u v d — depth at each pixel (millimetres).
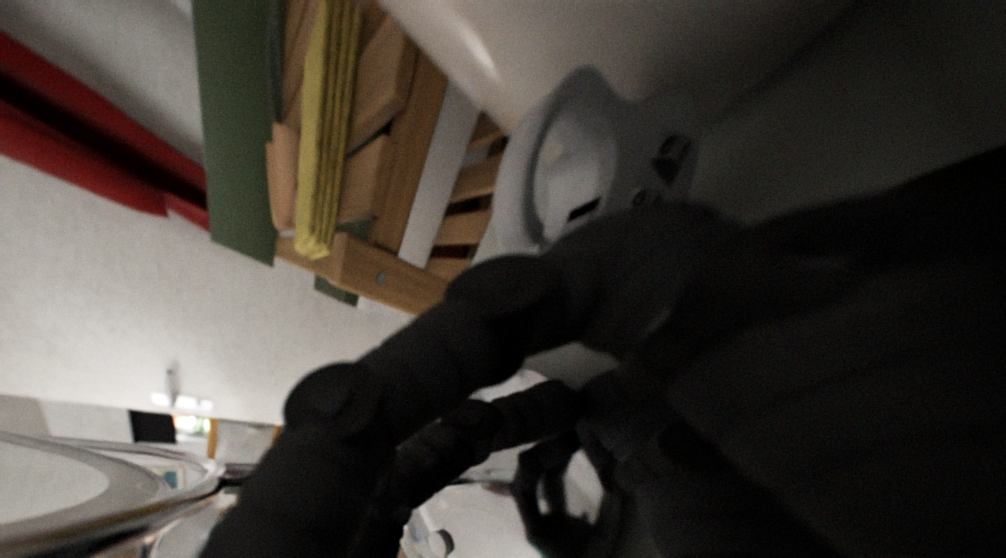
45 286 782
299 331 1019
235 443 4094
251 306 929
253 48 446
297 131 379
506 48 74
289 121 424
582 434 93
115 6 641
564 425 75
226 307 909
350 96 211
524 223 67
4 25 623
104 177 638
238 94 459
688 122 77
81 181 641
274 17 442
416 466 73
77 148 623
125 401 965
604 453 90
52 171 634
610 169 73
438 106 178
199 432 3845
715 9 71
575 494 92
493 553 114
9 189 700
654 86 80
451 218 447
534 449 102
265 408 1135
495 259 50
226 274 868
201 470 98
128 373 925
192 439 3864
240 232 529
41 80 607
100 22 643
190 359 954
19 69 597
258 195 513
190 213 741
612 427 72
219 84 450
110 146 689
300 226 252
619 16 69
